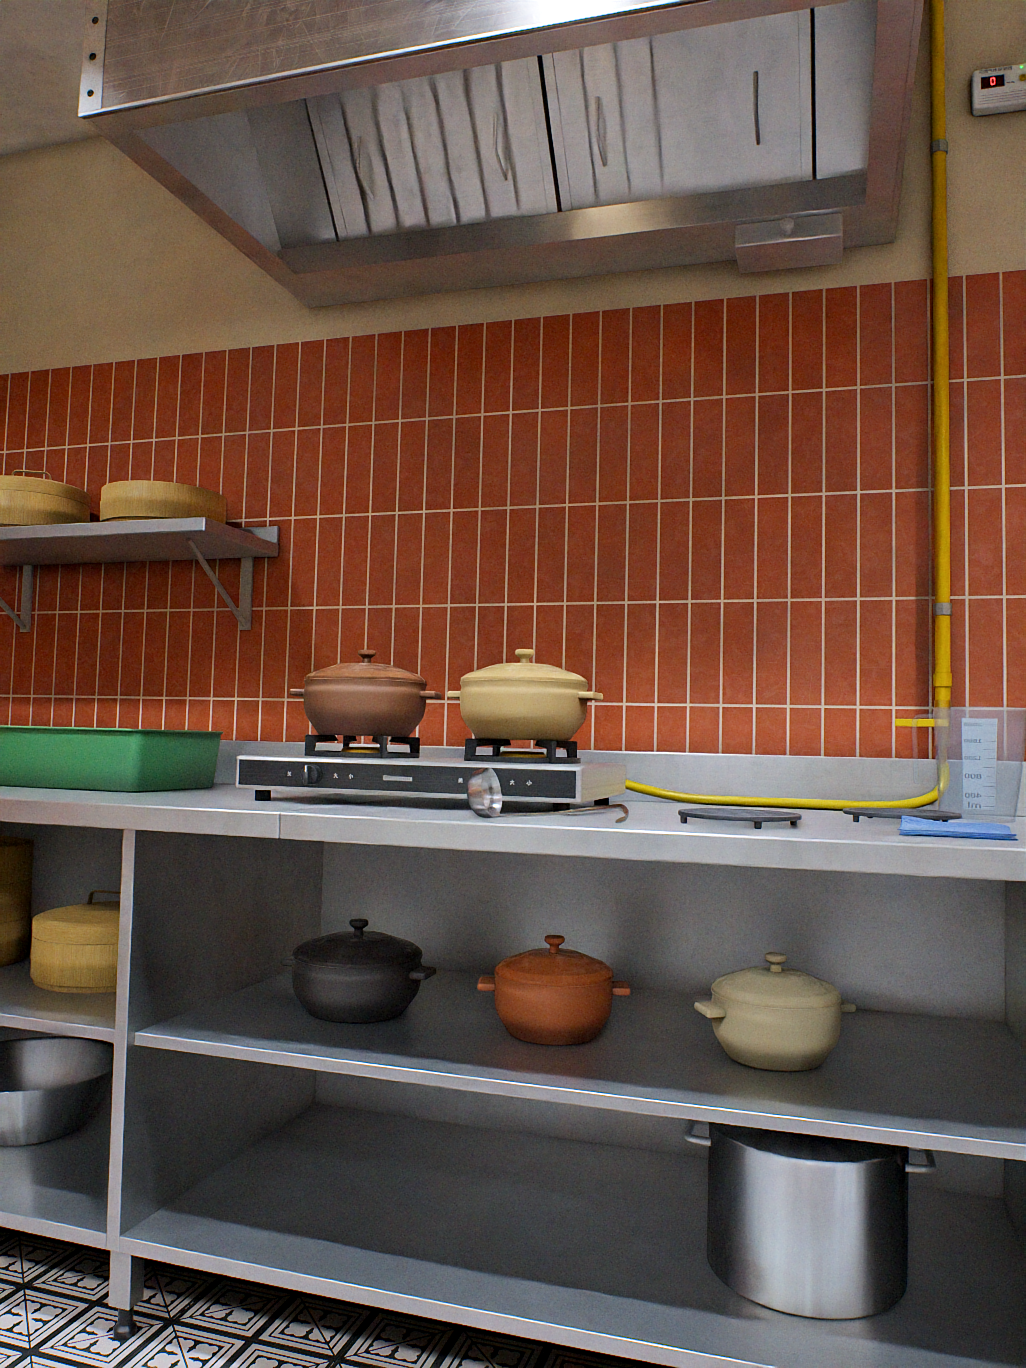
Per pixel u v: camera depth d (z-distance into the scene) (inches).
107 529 85.56
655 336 84.84
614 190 79.97
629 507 84.53
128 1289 63.69
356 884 87.89
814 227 75.64
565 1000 63.49
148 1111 66.07
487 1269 60.61
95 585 99.83
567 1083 57.31
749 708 80.58
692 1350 52.80
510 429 88.09
